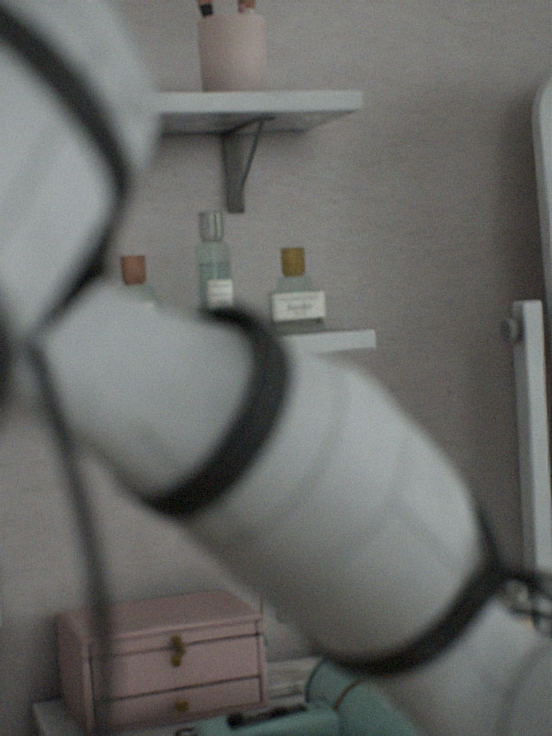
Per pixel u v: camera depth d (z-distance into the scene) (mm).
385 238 1692
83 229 335
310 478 457
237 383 458
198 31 1492
